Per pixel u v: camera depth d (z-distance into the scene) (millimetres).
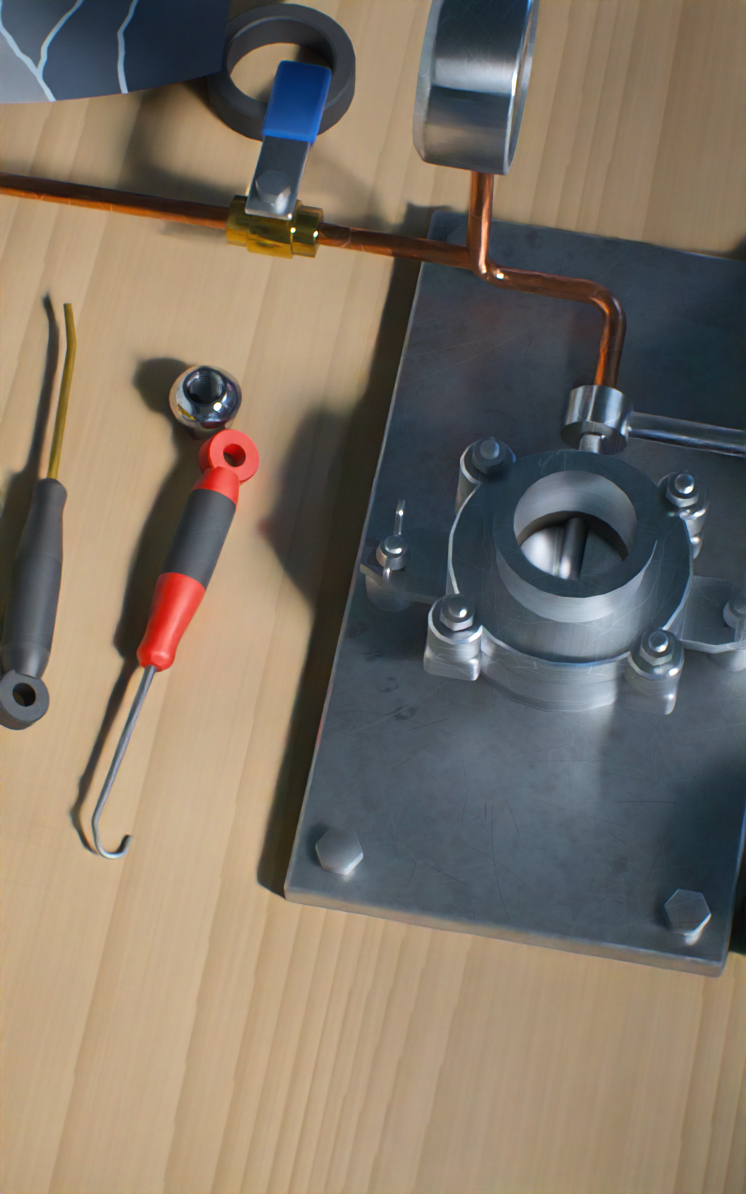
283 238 1010
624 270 1033
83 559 997
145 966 934
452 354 1018
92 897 944
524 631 922
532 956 936
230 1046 923
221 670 979
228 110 1064
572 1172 904
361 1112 913
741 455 965
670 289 1030
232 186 1063
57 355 1032
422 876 935
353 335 1036
